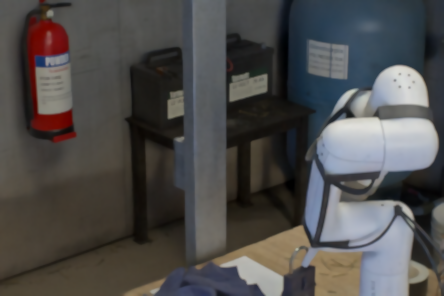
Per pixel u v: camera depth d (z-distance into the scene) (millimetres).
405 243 1789
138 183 4191
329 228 1743
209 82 2131
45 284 3974
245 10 4383
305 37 4217
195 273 2188
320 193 1688
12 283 3977
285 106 4235
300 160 4248
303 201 4317
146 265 4106
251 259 2258
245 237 4321
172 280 2143
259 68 4239
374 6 4112
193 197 2195
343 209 1782
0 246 3940
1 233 3927
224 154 2209
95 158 4105
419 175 4714
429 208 4367
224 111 2177
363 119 1646
